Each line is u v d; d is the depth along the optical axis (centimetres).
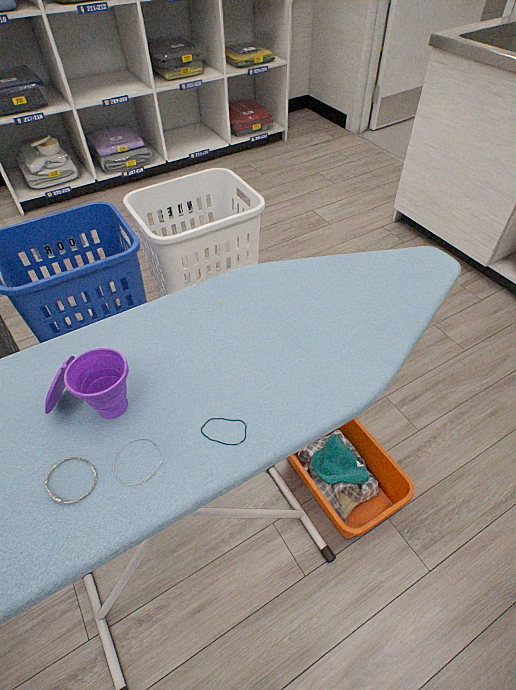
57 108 234.7
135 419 61.1
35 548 49.8
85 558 49.1
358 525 136.2
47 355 69.3
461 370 177.1
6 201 270.5
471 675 111.7
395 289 78.7
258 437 58.9
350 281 80.3
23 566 48.6
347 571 127.9
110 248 166.2
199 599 123.7
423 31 299.5
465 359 181.0
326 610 121.4
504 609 121.2
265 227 248.0
